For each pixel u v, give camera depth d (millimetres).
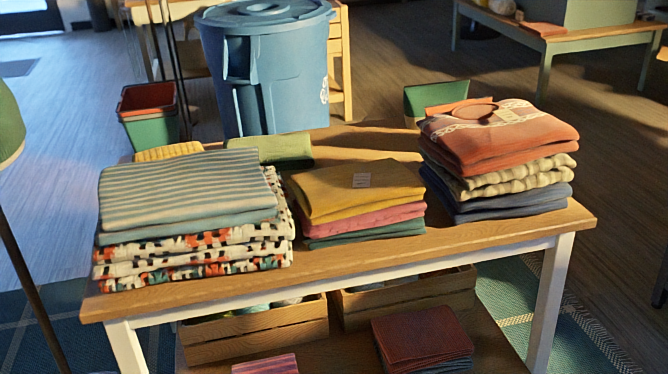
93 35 6094
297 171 1559
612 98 3725
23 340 2017
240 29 2461
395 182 1234
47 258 2465
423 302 1745
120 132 3671
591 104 3654
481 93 3935
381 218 1210
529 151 1220
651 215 2503
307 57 2627
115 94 4341
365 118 3654
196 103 4070
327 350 1684
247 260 1156
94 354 1938
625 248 2304
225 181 1185
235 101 2702
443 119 1311
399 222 1240
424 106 1728
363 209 1197
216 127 3658
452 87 1736
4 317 2132
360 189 1224
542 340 1497
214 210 1102
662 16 5236
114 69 4930
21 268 1401
